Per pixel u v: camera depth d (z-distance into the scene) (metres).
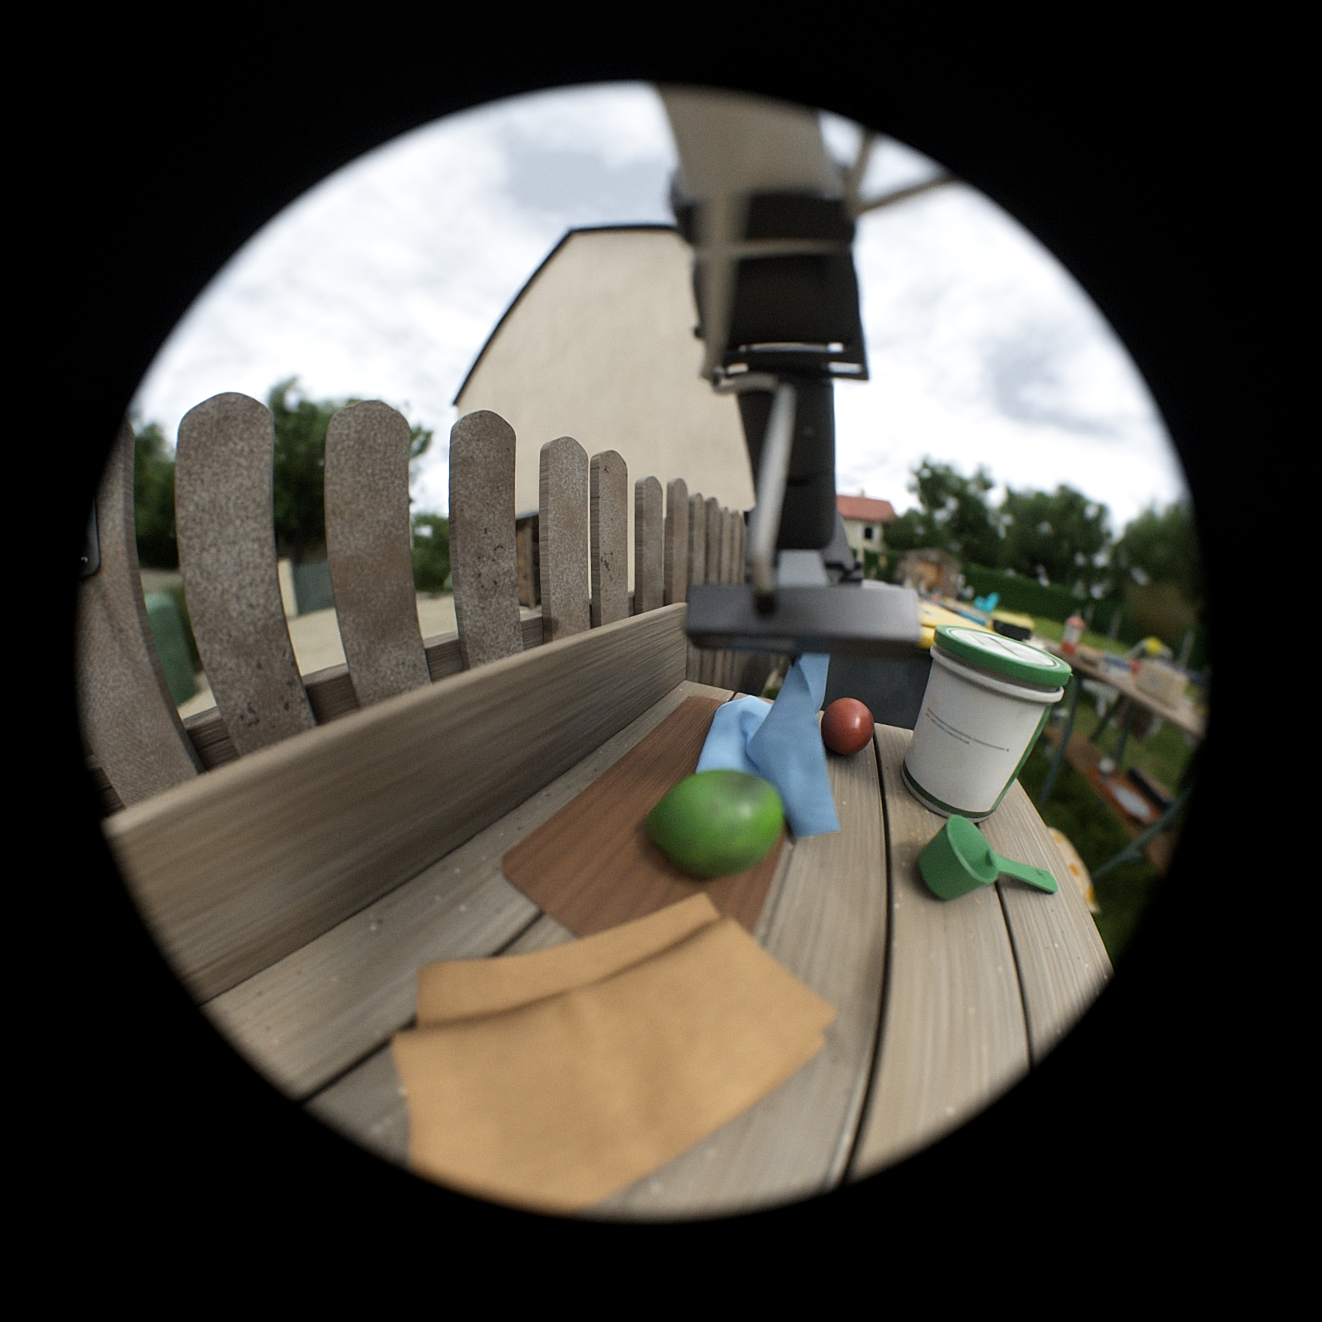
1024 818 0.138
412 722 0.148
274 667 0.131
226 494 0.078
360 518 0.171
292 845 0.081
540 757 0.244
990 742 0.144
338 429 0.132
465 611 0.275
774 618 0.145
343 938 0.088
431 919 0.122
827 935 0.118
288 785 0.085
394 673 0.221
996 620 1.549
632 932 0.131
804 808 0.187
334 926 0.091
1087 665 0.584
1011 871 0.091
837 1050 0.056
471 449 0.236
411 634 0.231
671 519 0.601
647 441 4.082
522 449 5.427
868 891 0.139
